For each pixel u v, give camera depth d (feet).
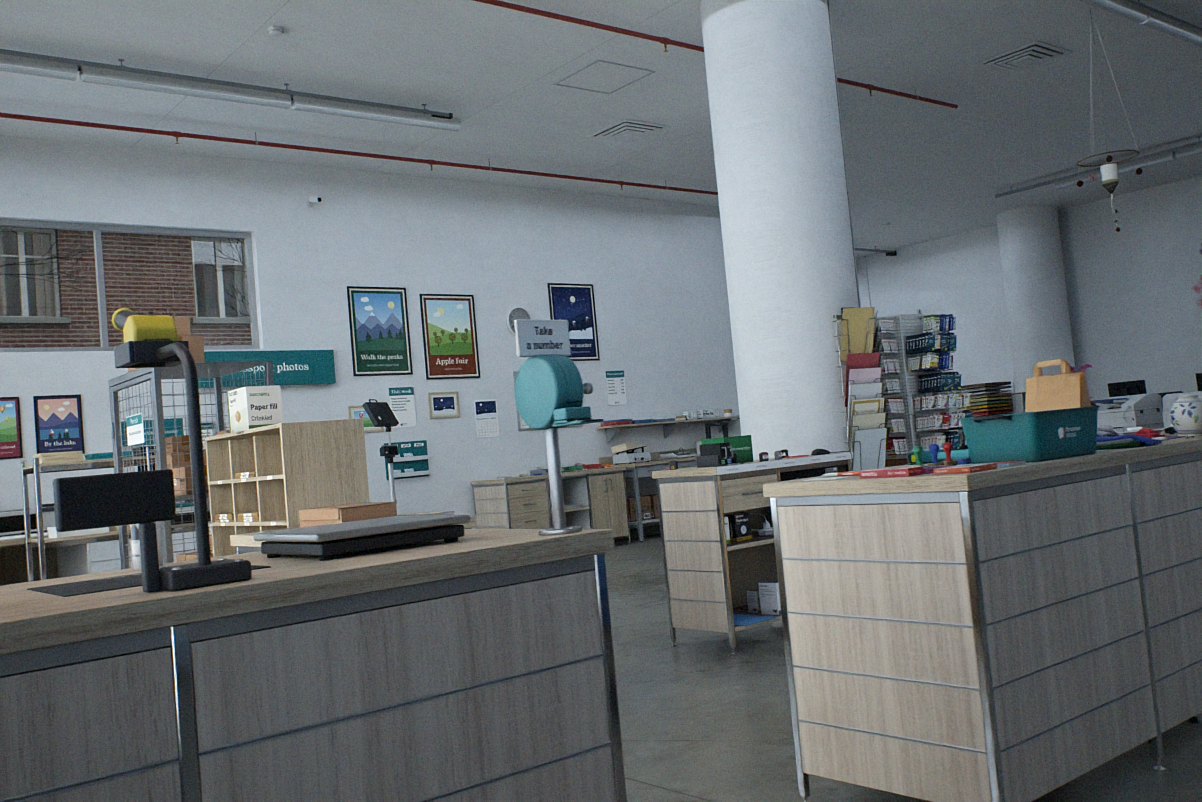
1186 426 12.621
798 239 23.903
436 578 5.744
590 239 43.382
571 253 42.702
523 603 6.127
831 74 24.806
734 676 16.502
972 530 8.956
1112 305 54.625
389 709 5.550
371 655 5.520
